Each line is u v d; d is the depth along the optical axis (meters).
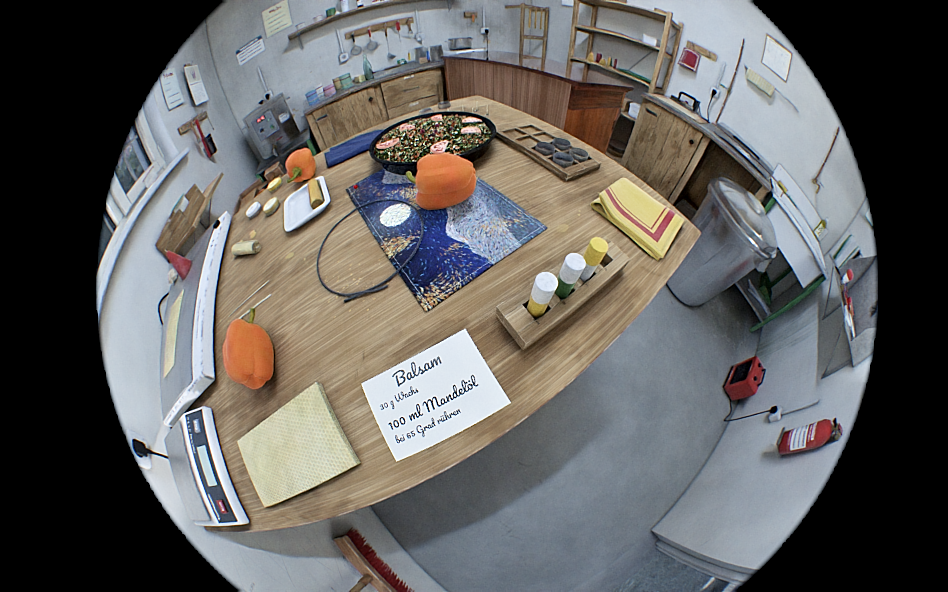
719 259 0.796
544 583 0.474
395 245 0.306
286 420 0.181
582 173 0.380
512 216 0.327
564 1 0.995
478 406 0.211
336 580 0.200
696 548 0.236
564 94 0.714
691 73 0.794
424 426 0.200
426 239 0.309
